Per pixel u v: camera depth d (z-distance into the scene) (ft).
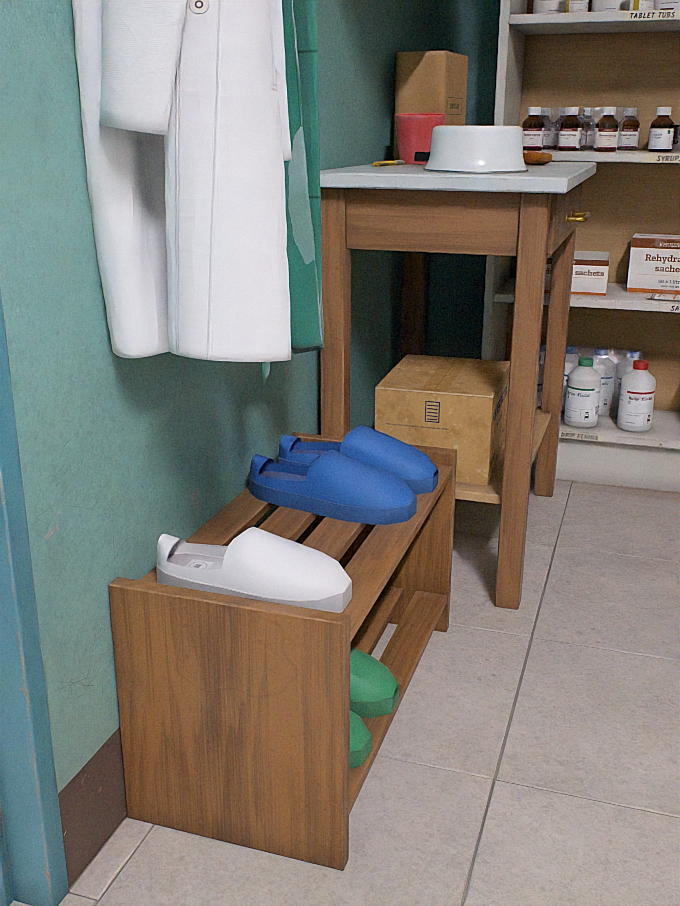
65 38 3.069
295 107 4.035
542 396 7.292
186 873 3.734
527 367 5.280
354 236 5.389
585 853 3.847
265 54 3.012
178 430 4.128
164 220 3.421
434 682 5.022
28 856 3.486
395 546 4.189
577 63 7.616
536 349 5.238
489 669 5.145
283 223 3.188
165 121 2.950
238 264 3.118
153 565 4.038
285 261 3.220
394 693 4.336
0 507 3.010
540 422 7.029
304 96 4.076
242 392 4.757
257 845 3.842
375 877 3.719
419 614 5.210
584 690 4.957
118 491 3.694
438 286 8.560
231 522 4.432
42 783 3.376
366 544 4.207
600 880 3.710
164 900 3.603
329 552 4.127
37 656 3.263
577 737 4.576
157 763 3.873
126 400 3.679
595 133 7.096
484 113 7.978
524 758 4.422
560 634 5.501
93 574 3.582
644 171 7.709
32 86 2.936
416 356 6.566
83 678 3.592
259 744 3.675
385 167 5.870
